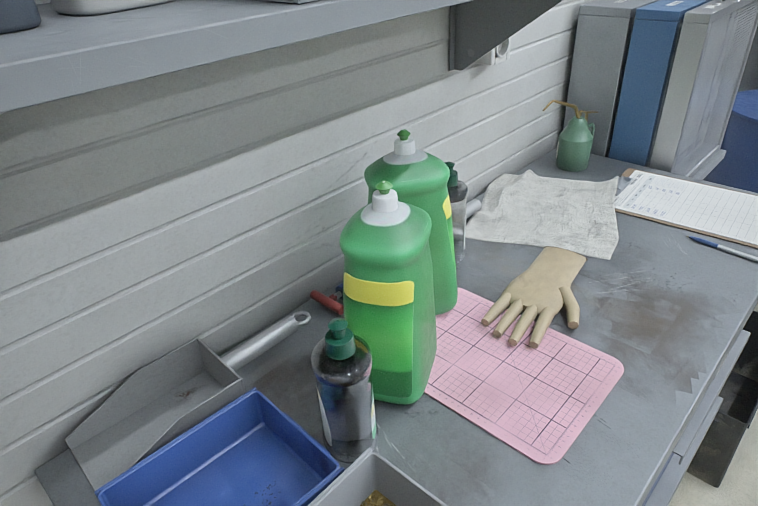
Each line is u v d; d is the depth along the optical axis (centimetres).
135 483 57.9
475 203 112.1
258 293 84.8
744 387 182.6
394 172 73.2
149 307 71.4
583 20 126.4
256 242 81.0
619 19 120.9
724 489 152.2
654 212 109.2
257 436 67.2
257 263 82.6
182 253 72.3
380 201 59.9
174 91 64.0
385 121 92.8
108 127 60.0
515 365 75.2
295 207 84.4
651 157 129.0
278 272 86.4
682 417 66.8
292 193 82.9
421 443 65.4
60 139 56.9
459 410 69.0
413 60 92.8
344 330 56.1
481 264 97.3
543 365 74.9
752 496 150.0
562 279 88.6
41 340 62.5
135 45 33.4
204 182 71.1
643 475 60.4
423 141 102.5
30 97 30.3
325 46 78.1
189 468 62.7
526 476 61.0
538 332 77.8
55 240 59.9
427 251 64.3
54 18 42.5
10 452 64.3
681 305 84.8
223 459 64.6
